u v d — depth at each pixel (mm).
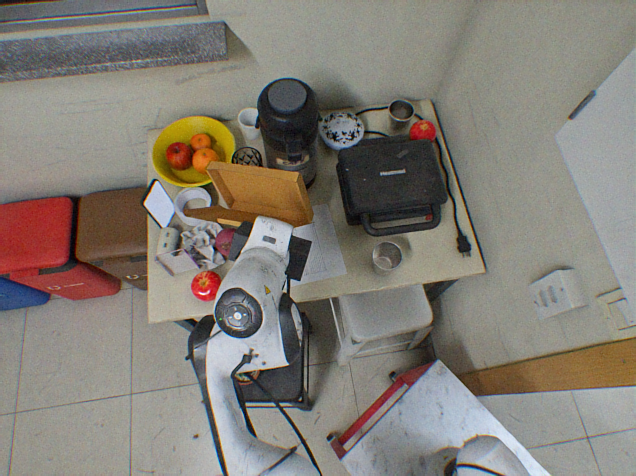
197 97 1174
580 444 1645
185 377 1699
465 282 1307
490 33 976
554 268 858
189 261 1043
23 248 1374
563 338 860
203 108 1218
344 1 965
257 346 595
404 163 1109
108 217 1425
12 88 1044
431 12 1031
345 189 1086
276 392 1266
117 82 1079
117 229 1409
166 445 1603
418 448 1060
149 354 1730
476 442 746
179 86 1125
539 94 831
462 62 1131
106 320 1778
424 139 1144
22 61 899
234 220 982
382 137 1164
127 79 1075
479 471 709
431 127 1207
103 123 1210
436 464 1017
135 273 1590
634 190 487
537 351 961
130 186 1537
